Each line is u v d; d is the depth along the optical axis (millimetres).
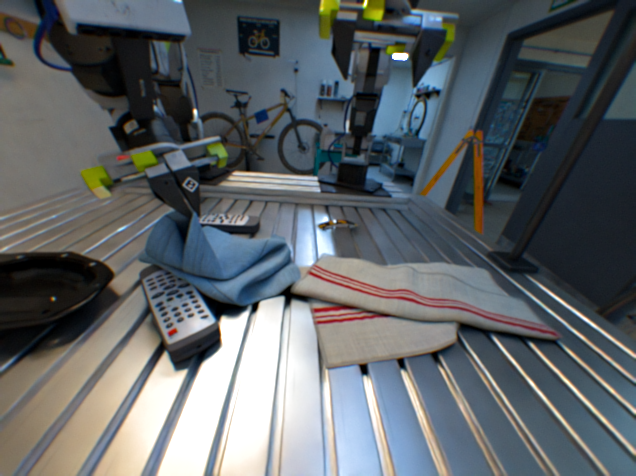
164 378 216
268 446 178
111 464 161
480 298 348
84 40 208
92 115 1879
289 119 3513
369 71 448
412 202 786
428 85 4561
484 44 2748
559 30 2860
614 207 1376
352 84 3304
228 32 3007
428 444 196
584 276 1496
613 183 1395
